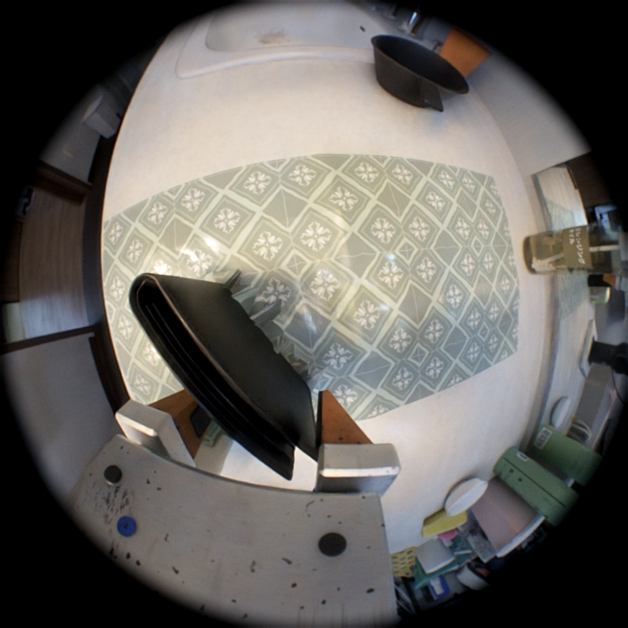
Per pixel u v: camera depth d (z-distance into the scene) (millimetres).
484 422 194
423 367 170
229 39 163
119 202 124
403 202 151
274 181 141
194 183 133
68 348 575
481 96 144
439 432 183
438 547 203
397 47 93
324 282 153
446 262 162
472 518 247
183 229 136
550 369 179
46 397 348
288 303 152
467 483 188
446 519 206
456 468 198
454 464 196
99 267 773
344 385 161
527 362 195
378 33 126
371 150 147
